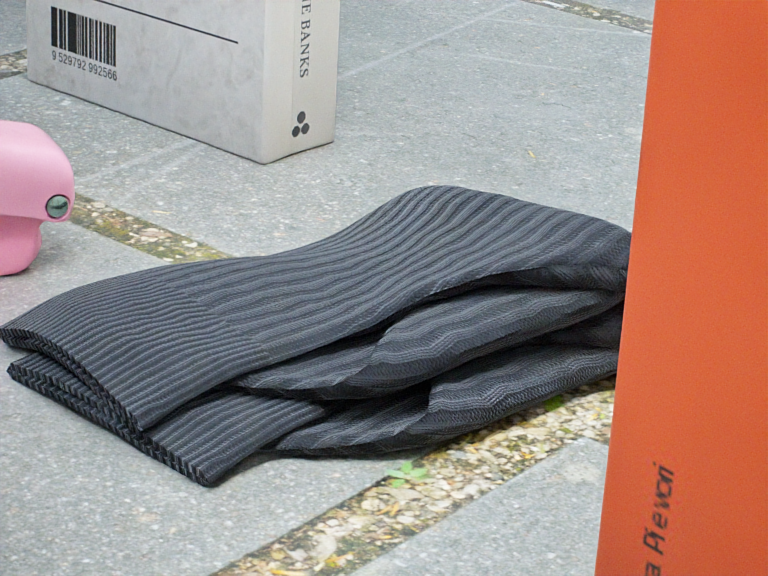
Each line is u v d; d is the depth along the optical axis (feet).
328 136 1.970
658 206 0.949
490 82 2.197
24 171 1.588
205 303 1.467
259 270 1.533
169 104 1.975
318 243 1.663
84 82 2.057
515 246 1.492
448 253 1.515
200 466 1.312
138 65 1.990
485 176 1.910
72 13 2.039
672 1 0.910
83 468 1.330
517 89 2.178
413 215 1.619
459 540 1.268
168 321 1.434
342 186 1.864
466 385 1.410
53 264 1.654
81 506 1.282
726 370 0.936
